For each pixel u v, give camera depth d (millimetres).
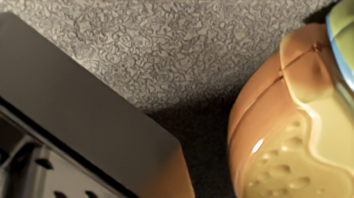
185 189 91
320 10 146
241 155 150
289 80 137
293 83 136
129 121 99
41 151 70
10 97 73
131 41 155
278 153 146
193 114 176
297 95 135
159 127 108
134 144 91
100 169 75
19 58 85
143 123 103
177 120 178
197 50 157
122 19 150
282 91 140
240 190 157
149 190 81
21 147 71
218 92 169
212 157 191
